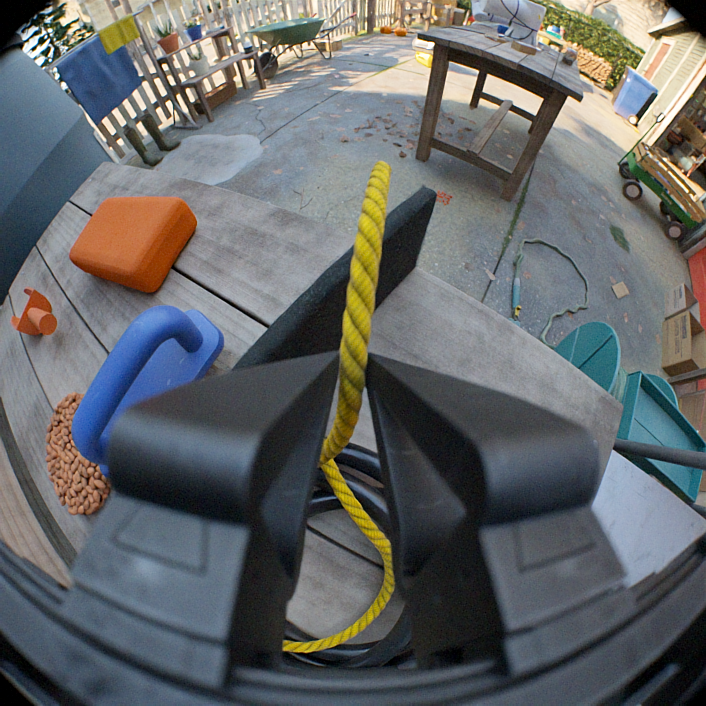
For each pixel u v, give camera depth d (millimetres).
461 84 1792
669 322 1054
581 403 199
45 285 248
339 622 159
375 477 168
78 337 222
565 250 1228
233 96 1767
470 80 1847
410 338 215
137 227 195
